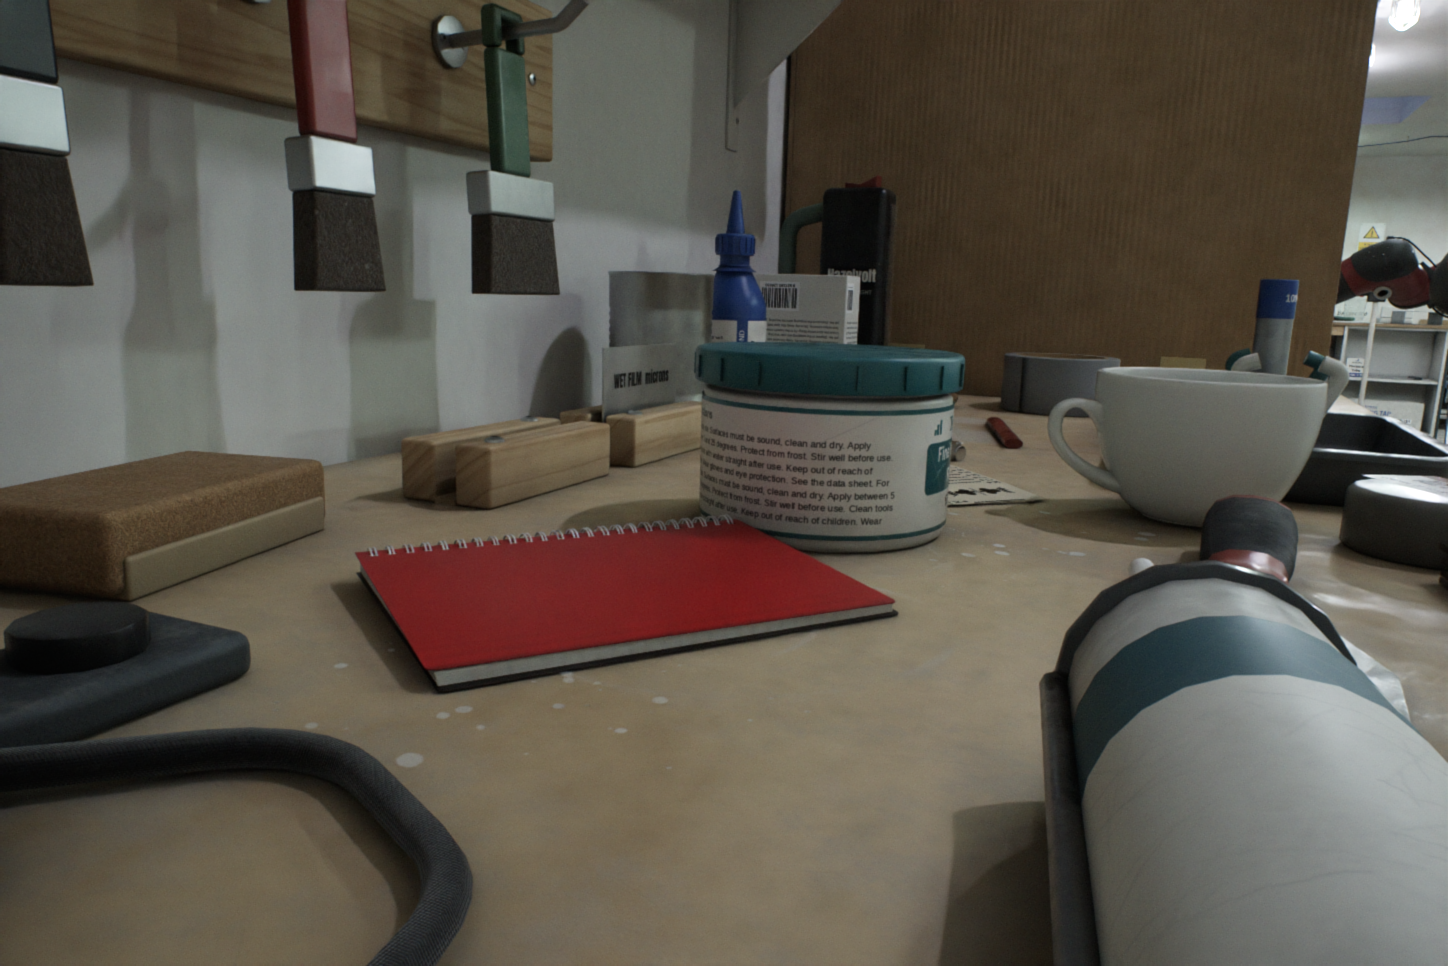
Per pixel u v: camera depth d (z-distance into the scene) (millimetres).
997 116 1000
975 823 191
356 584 330
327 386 540
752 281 831
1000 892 169
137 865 169
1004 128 999
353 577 338
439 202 605
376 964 135
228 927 154
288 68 474
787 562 346
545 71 659
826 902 165
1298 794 105
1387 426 646
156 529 314
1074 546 412
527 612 285
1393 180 9049
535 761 211
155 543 314
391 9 530
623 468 559
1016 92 989
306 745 199
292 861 172
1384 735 120
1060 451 467
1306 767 110
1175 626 163
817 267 1099
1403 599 351
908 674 266
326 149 435
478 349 653
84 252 342
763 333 838
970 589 346
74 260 339
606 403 572
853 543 385
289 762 199
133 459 443
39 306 399
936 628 304
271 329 503
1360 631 314
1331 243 903
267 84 465
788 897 166
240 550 351
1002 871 176
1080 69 963
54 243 333
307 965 146
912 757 218
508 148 556
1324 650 152
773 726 232
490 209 541
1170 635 160
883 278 966
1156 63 937
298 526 382
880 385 372
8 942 149
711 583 319
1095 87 960
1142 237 964
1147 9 933
